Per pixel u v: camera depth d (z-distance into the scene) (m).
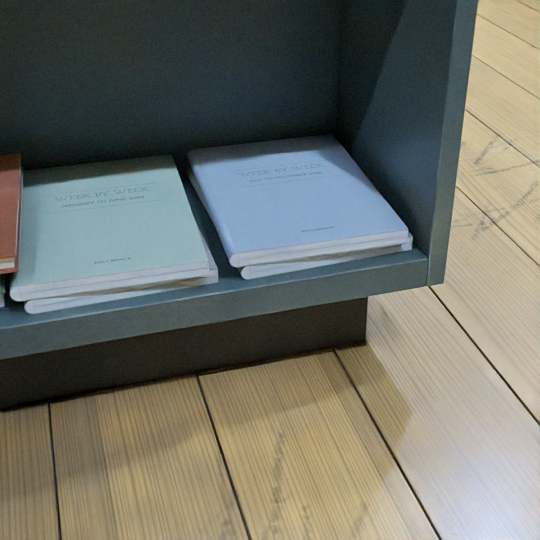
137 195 0.765
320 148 0.848
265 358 0.795
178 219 0.726
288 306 0.706
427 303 0.873
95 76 0.796
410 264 0.718
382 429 0.715
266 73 0.842
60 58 0.779
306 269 0.707
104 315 0.660
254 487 0.661
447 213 0.700
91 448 0.699
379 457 0.687
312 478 0.668
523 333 0.827
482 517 0.633
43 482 0.668
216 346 0.771
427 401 0.745
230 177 0.794
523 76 1.449
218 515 0.637
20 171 0.782
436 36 0.641
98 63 0.791
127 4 0.769
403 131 0.730
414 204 0.732
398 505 0.644
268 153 0.839
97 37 0.778
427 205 0.705
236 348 0.779
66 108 0.805
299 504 0.646
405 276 0.723
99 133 0.827
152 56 0.801
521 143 1.211
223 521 0.632
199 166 0.815
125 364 0.753
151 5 0.776
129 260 0.669
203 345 0.766
